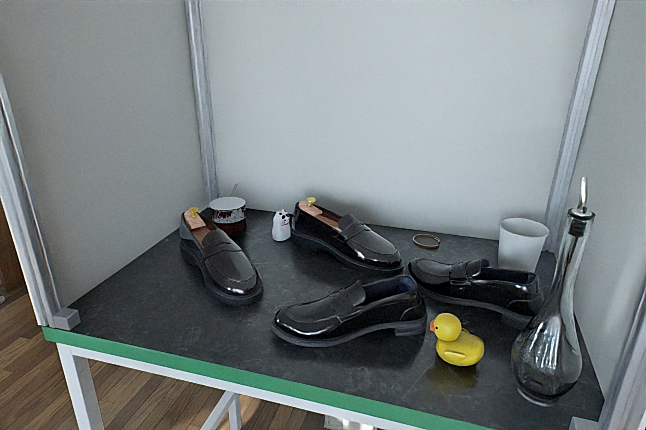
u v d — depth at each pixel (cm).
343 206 123.0
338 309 76.8
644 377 53.6
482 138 106.0
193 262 101.2
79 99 84.4
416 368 72.7
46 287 78.8
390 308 78.0
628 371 53.7
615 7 86.8
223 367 73.2
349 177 119.3
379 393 67.9
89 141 87.8
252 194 129.9
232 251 92.9
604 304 71.9
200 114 121.5
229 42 114.7
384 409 66.8
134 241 103.7
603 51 90.3
